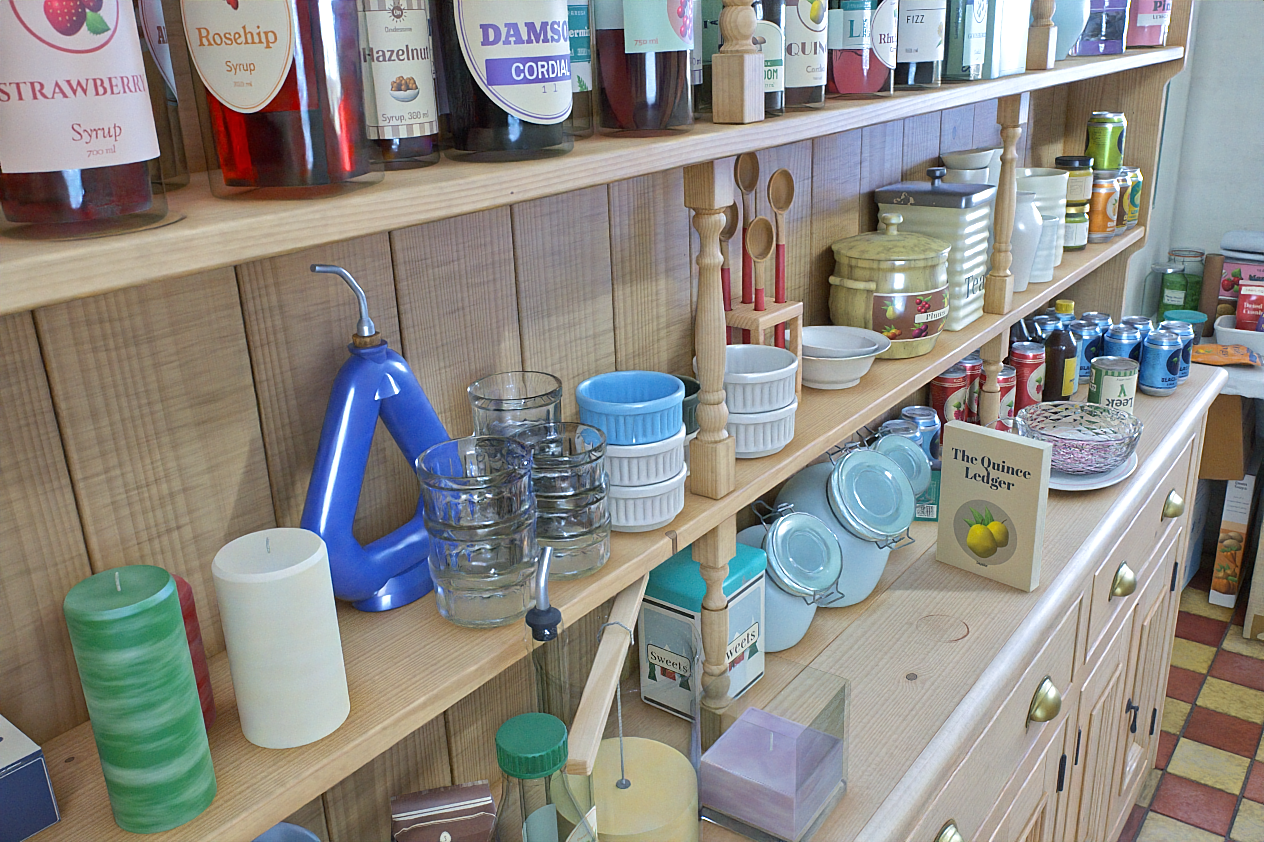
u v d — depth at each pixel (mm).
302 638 656
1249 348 2830
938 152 1675
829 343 1336
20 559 658
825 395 1257
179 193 609
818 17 932
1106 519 1566
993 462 1365
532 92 671
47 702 687
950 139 1702
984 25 1239
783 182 1171
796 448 1107
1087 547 1489
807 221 1378
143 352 697
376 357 787
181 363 720
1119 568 1771
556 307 1016
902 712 1152
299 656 658
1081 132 2150
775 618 1230
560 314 1023
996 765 1370
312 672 666
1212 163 3124
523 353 992
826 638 1295
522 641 791
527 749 683
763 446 1076
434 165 687
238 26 532
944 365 1382
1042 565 1443
